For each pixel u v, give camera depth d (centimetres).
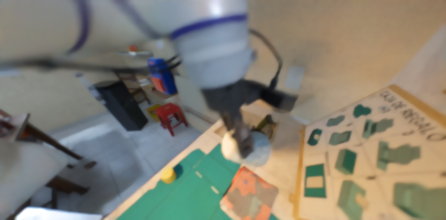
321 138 39.7
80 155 147.6
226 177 36.7
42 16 5.5
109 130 187.7
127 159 140.2
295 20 43.4
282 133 52.8
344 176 25.4
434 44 29.4
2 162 24.9
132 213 29.8
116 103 149.1
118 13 8.8
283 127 56.2
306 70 49.4
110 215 29.9
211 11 8.6
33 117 166.5
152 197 32.7
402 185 17.8
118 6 8.4
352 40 37.4
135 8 9.0
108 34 9.4
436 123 19.6
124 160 139.2
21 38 5.3
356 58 38.8
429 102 34.3
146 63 164.2
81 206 101.3
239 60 11.7
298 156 42.5
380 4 31.2
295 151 44.4
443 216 13.6
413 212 15.4
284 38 48.4
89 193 109.9
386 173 20.2
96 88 134.5
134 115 173.3
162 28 10.6
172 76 126.0
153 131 182.0
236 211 28.6
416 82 34.0
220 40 9.8
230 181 35.7
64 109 187.1
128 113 162.7
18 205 26.9
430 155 17.7
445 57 29.4
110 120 211.7
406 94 27.1
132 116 169.4
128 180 118.9
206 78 11.9
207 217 28.7
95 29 8.2
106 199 105.2
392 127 24.6
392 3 30.1
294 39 46.5
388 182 19.3
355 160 25.9
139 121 182.7
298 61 49.5
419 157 18.5
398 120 24.6
